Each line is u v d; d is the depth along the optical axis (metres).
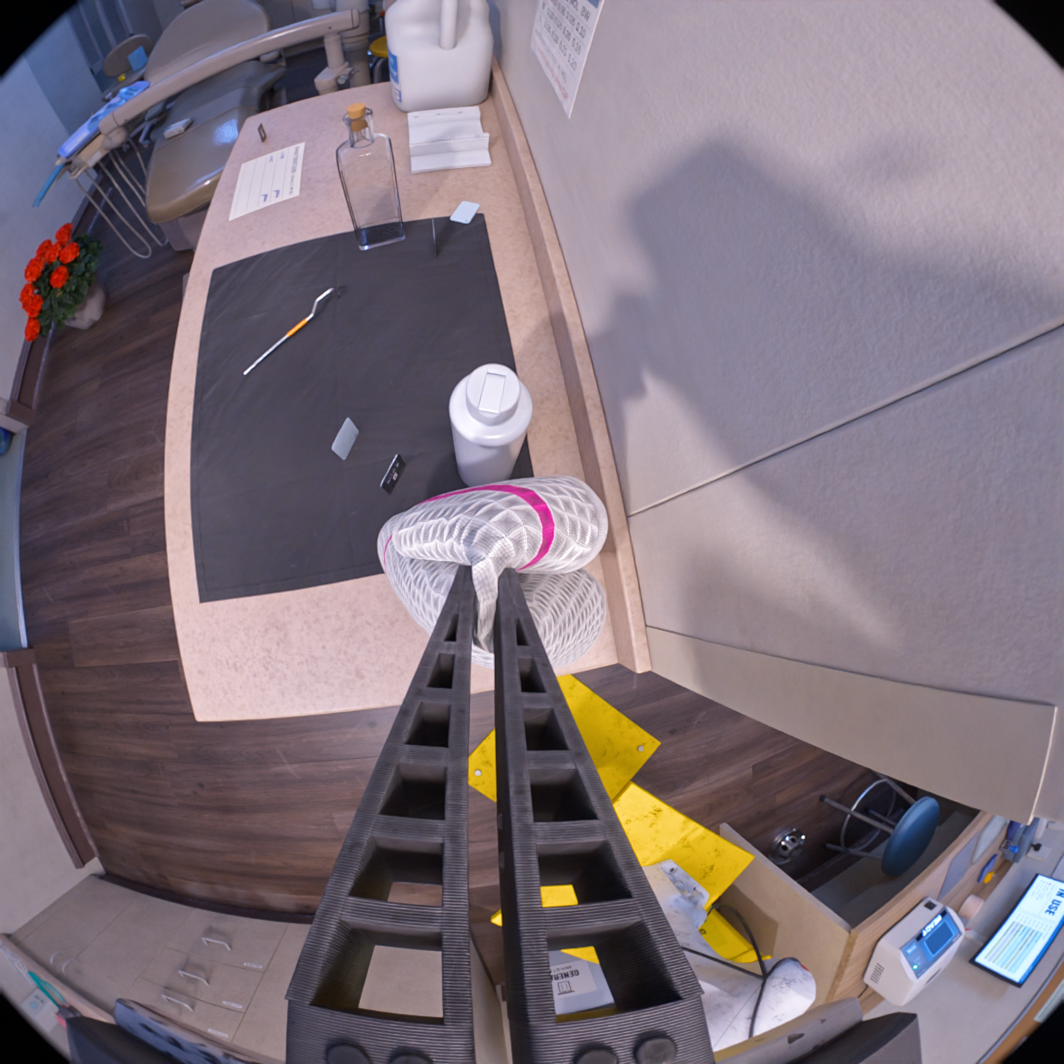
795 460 0.157
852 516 0.131
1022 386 0.055
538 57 0.274
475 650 0.122
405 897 1.088
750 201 0.134
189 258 1.189
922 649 0.101
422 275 0.408
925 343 0.084
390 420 0.389
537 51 0.270
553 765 0.056
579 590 0.219
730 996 0.250
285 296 0.385
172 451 0.354
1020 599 0.064
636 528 0.346
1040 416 0.052
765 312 0.151
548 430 0.409
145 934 0.581
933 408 0.087
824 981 0.552
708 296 0.187
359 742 1.138
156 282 1.159
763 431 0.174
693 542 0.257
